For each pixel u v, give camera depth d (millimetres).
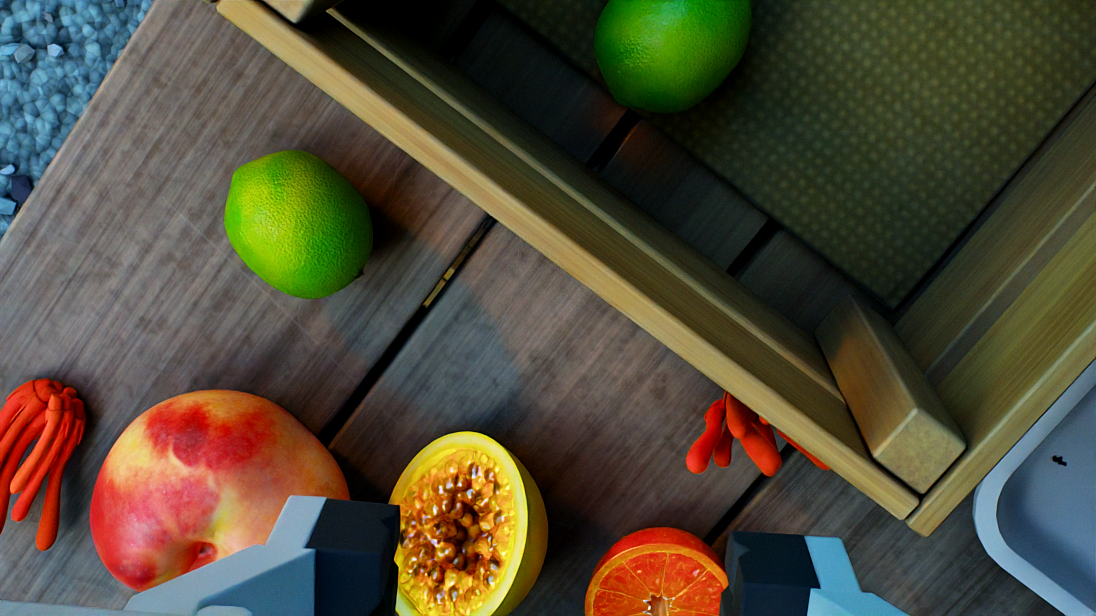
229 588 155
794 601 168
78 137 522
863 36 488
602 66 463
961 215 506
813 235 510
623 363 542
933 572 565
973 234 513
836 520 559
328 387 549
